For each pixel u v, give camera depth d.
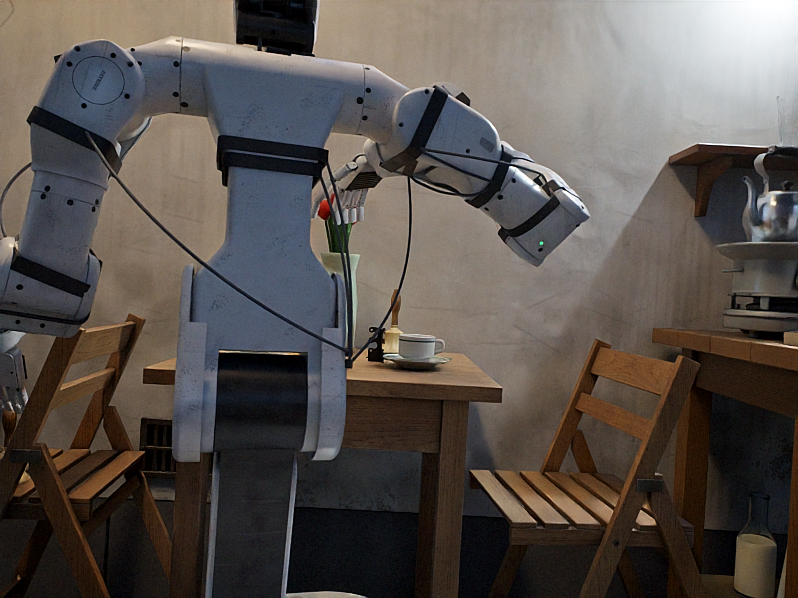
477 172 1.017
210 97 0.920
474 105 1.838
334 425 0.902
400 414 1.271
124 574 1.852
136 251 1.833
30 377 1.836
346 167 1.268
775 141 1.852
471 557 1.865
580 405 1.693
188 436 0.859
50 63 1.819
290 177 0.937
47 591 1.850
